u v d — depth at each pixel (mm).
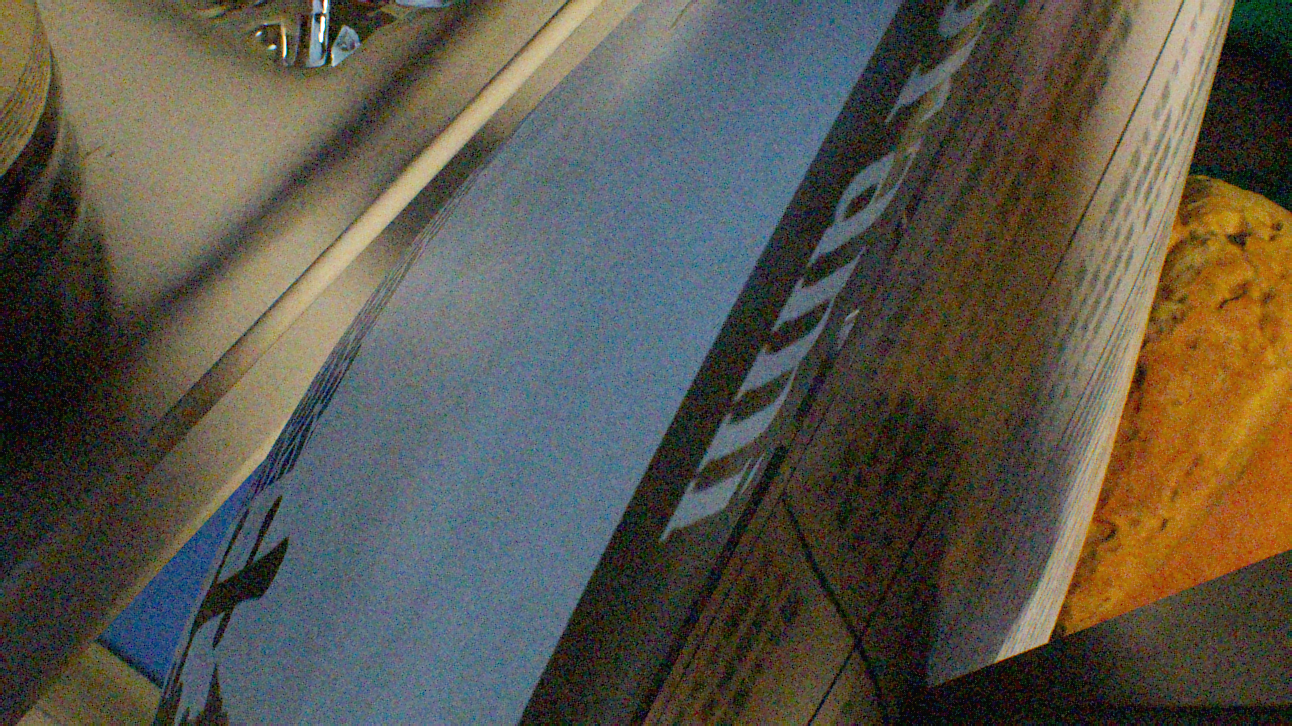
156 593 470
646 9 156
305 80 454
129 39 459
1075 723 106
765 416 95
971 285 110
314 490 151
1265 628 111
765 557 98
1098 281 125
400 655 111
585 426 109
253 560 159
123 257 432
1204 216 550
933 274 106
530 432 114
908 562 112
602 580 100
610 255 119
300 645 131
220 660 154
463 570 111
